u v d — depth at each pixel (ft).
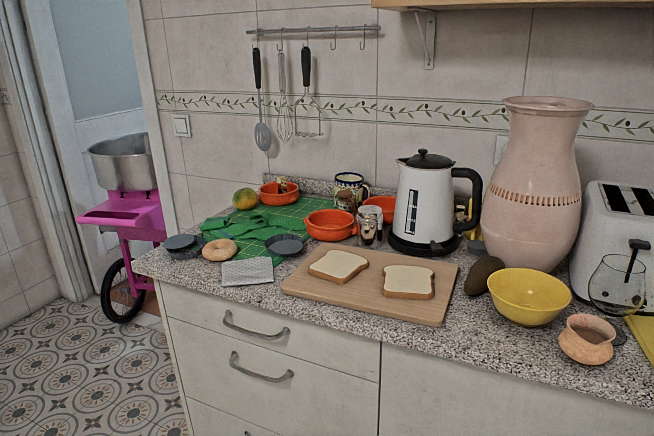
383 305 2.717
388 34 3.875
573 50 3.306
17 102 6.616
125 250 7.044
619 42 3.152
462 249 3.497
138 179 6.157
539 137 2.633
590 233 2.612
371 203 4.254
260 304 2.956
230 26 4.532
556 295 2.611
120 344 6.989
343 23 4.012
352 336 2.879
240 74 4.699
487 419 2.656
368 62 4.050
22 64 6.509
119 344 6.989
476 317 2.657
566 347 2.236
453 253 3.438
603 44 3.203
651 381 2.097
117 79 8.011
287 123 4.676
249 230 3.892
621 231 2.461
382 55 3.969
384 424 3.064
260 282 3.070
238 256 3.464
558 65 3.390
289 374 3.259
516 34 3.438
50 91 6.877
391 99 4.088
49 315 7.761
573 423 2.404
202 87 4.984
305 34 4.211
